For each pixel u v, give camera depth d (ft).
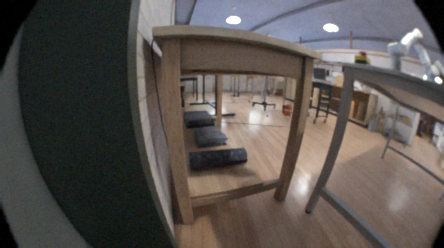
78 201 0.974
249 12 11.111
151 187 1.271
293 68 1.909
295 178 3.684
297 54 1.830
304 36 15.438
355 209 2.374
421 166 2.247
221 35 1.334
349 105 1.680
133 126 0.956
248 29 16.481
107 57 0.706
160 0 1.775
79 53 0.598
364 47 11.246
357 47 12.371
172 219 2.366
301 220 2.417
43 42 0.370
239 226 2.397
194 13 10.765
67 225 0.924
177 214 2.576
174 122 1.651
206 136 3.983
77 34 0.526
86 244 1.138
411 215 1.415
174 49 1.338
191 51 1.456
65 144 0.775
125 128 0.939
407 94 1.340
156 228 1.402
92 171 0.947
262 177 3.765
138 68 1.117
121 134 0.943
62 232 0.782
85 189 0.969
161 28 1.126
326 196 2.112
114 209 1.148
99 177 0.988
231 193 2.420
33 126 0.563
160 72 2.870
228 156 2.952
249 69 1.737
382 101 7.975
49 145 0.700
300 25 12.124
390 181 2.924
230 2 9.263
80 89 0.704
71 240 0.877
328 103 8.526
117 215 1.184
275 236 2.155
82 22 0.501
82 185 0.946
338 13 6.928
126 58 0.763
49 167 0.745
